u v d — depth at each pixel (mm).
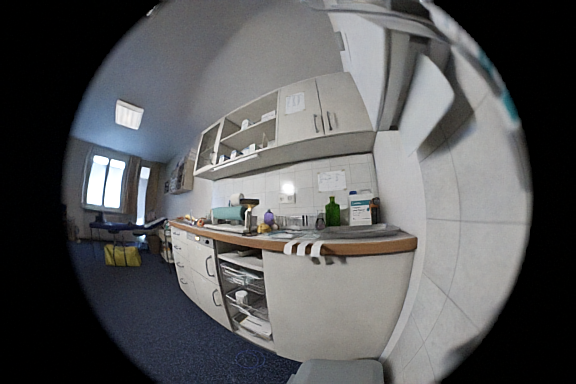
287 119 857
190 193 1875
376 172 871
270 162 1135
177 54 455
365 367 139
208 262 655
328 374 147
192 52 536
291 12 376
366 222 704
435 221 197
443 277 125
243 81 1181
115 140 912
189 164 1784
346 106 704
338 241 418
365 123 651
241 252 643
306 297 417
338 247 384
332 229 663
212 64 804
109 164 1039
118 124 677
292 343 396
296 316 417
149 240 1633
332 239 460
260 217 1214
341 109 715
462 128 78
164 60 418
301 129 804
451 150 123
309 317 397
